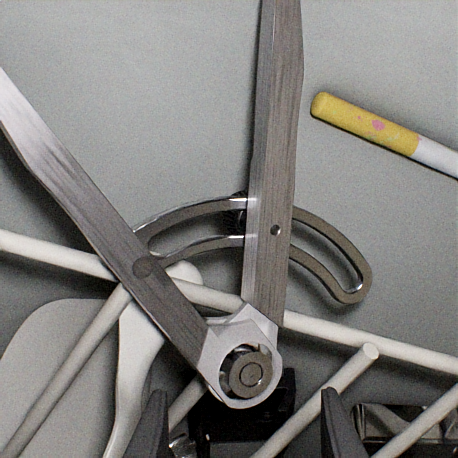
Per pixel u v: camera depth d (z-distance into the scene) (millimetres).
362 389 481
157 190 378
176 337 303
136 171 370
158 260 305
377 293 429
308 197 385
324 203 388
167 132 358
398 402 491
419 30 332
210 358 310
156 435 221
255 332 314
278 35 295
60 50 330
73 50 330
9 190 374
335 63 340
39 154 274
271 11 295
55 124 352
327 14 325
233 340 312
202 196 382
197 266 410
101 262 310
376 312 439
